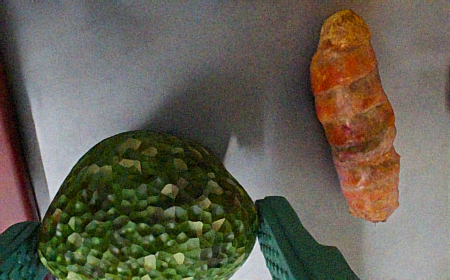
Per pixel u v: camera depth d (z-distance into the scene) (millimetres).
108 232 85
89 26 119
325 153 140
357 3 128
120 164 87
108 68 123
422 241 155
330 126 122
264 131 135
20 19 116
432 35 134
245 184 139
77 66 122
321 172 142
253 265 148
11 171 120
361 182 121
